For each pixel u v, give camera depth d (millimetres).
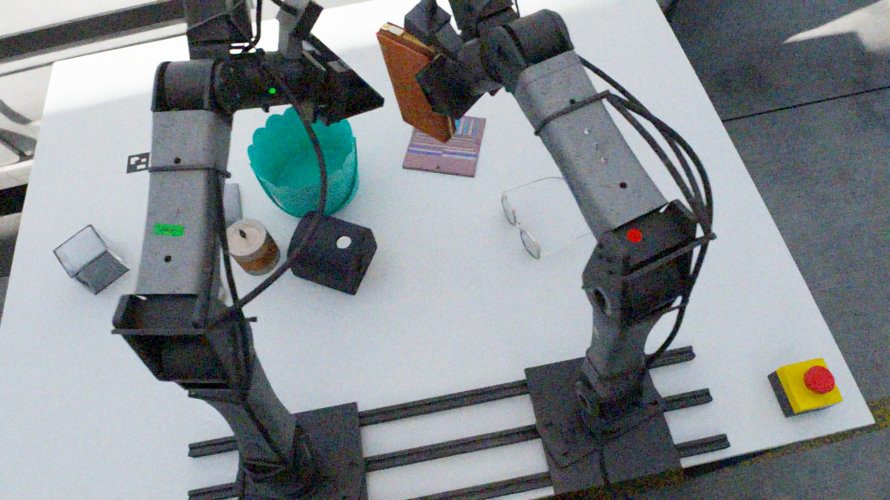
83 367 985
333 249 946
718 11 2371
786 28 2303
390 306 1001
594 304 577
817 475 1530
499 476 861
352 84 692
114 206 1141
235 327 548
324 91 662
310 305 1012
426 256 1042
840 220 1884
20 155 1786
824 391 809
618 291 508
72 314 1034
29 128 1653
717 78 2201
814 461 1547
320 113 676
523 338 959
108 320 1024
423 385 933
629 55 1238
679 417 883
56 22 1375
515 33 535
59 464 909
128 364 982
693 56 2261
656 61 1226
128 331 477
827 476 1527
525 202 1082
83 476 898
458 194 1100
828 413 869
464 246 1047
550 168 1114
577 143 515
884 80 2148
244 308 1018
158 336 537
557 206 1073
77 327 1021
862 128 2050
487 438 869
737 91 2165
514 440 864
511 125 1169
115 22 1400
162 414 938
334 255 945
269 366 965
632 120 514
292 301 1018
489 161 1131
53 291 1059
